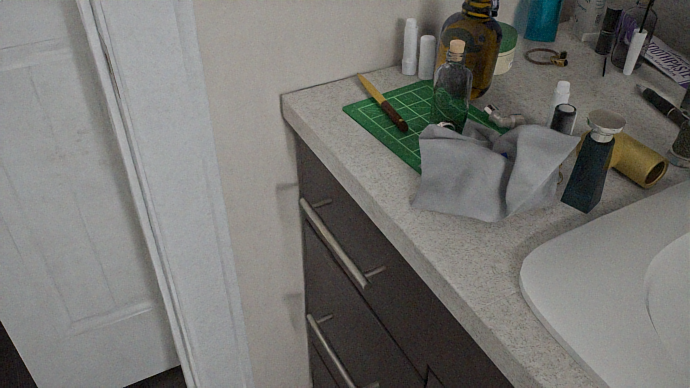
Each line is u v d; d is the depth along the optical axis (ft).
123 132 2.341
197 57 2.110
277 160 2.620
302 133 2.308
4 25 2.757
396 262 2.019
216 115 2.347
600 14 2.691
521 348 1.456
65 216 3.480
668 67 2.541
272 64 2.338
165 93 2.145
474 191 1.765
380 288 2.215
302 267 3.098
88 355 4.152
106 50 2.004
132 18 1.944
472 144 1.822
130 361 4.375
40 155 3.204
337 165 2.087
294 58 2.370
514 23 2.838
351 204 2.222
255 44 2.255
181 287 2.716
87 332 4.030
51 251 3.569
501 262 1.679
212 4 2.089
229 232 2.649
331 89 2.427
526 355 1.441
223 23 2.148
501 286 1.610
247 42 2.234
